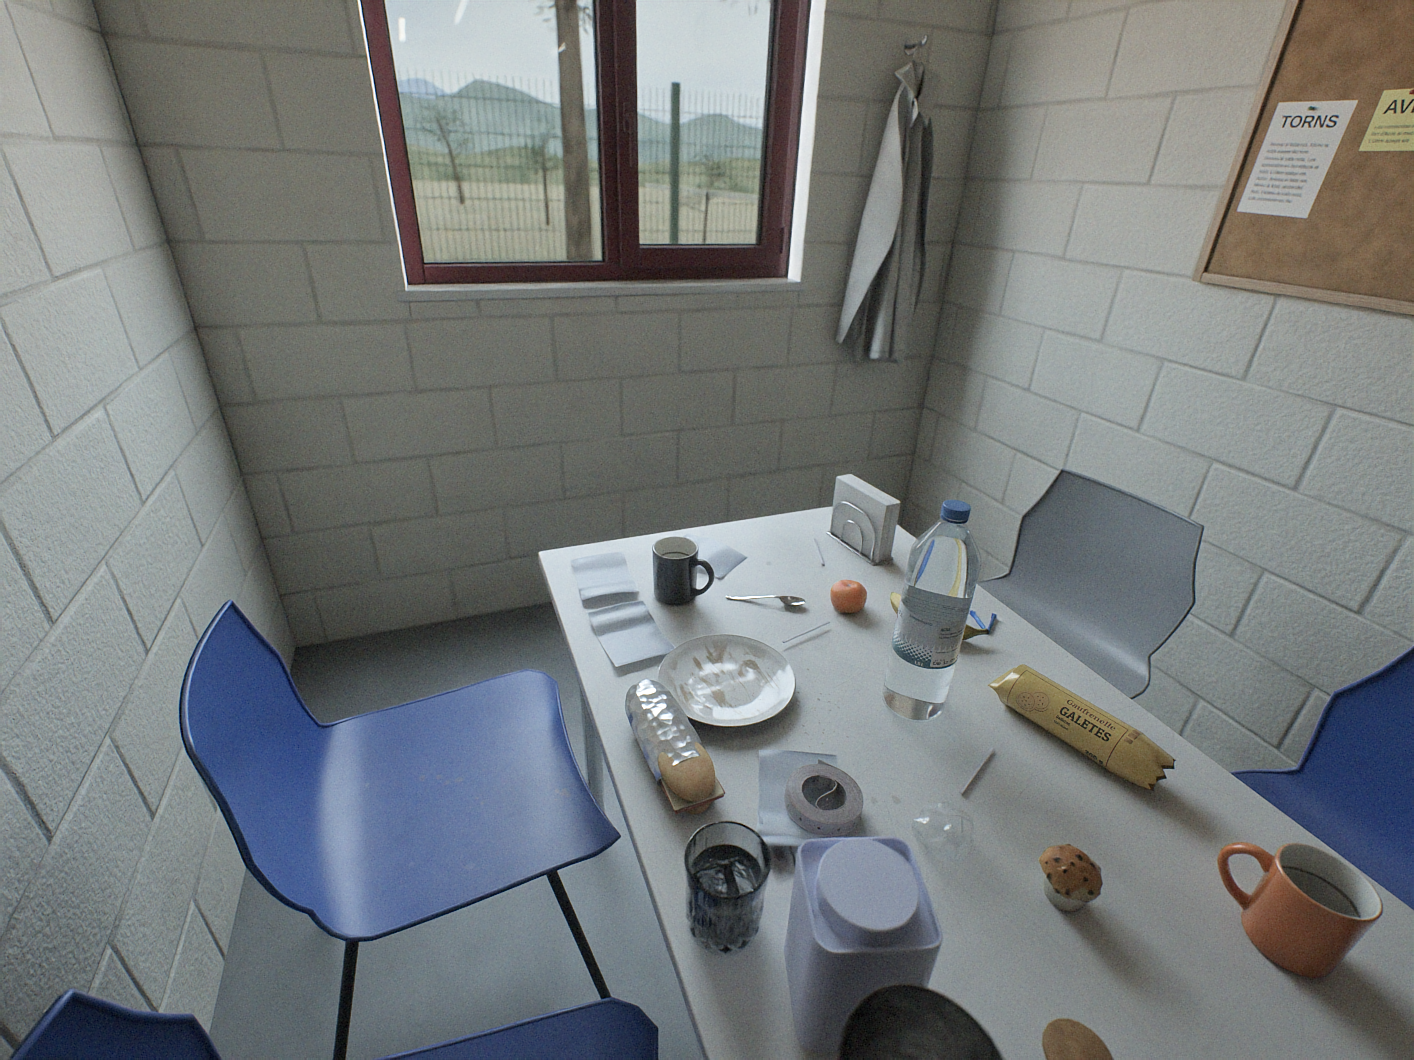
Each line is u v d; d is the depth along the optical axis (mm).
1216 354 1635
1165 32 1637
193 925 1204
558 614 1135
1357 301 1354
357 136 1636
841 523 1380
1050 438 2121
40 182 1080
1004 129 2114
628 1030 821
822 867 563
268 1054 1182
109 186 1327
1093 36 1805
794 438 2505
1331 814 1126
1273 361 1525
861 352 2360
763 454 2486
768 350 2304
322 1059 1178
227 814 777
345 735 1214
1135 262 1787
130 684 1118
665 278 2159
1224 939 680
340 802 1107
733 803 805
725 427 2377
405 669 2083
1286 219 1451
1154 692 1915
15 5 1088
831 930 537
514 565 2309
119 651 1099
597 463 2255
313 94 1572
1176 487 1772
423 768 1186
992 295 2255
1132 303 1811
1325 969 639
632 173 1966
